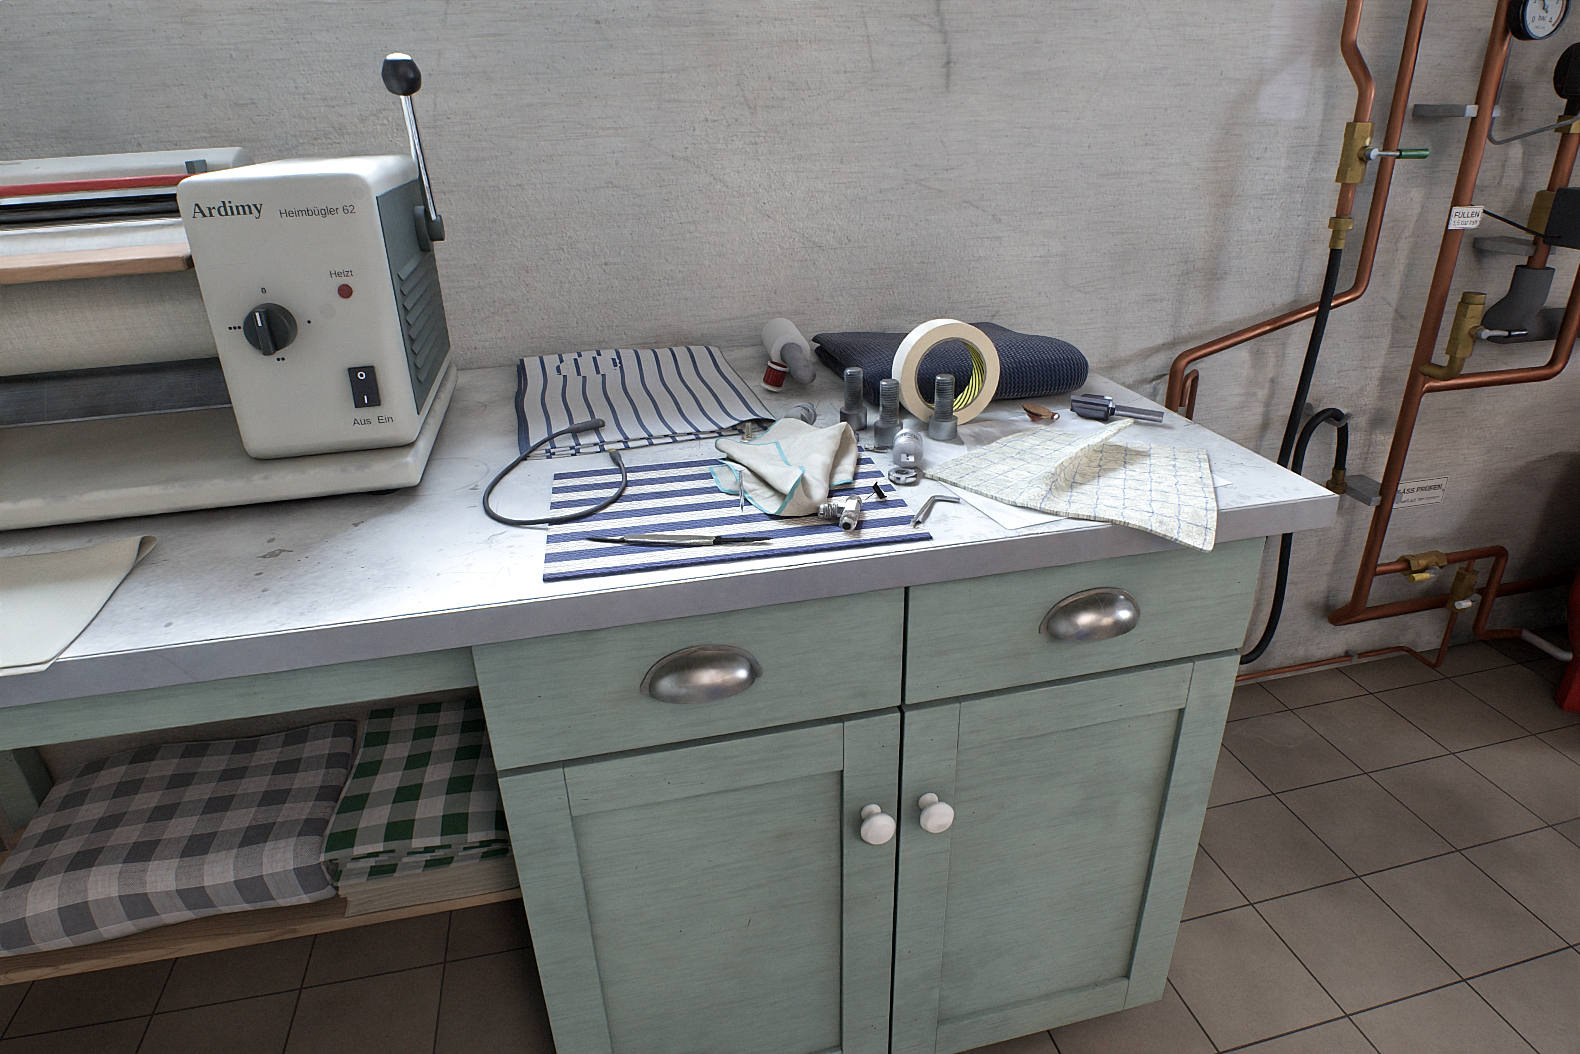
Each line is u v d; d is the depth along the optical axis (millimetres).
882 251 1342
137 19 1026
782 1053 1007
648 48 1164
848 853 893
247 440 811
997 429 977
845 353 1124
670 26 1159
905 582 732
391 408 827
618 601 680
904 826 896
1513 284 1523
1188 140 1380
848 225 1315
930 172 1311
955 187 1328
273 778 1253
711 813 844
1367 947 1288
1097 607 819
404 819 1175
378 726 1355
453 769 1256
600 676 748
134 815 1181
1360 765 1646
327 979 1284
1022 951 1031
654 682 752
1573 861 1415
